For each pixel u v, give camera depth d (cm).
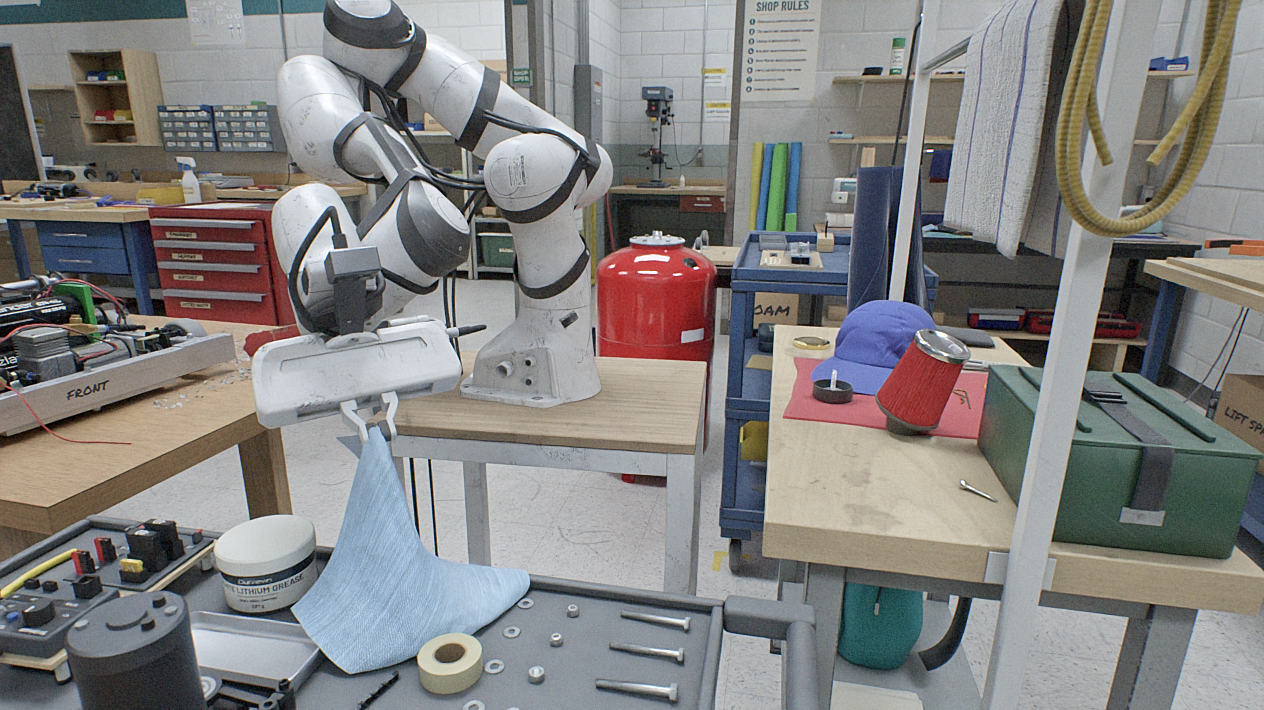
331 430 310.5
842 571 78.3
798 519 75.6
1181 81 379.8
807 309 456.6
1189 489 67.2
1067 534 70.9
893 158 151.0
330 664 63.5
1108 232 55.3
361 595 65.6
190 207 316.0
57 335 119.6
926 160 417.2
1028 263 420.8
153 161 529.9
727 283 276.2
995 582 71.5
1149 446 66.9
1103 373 88.1
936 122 410.5
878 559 73.8
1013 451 80.1
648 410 106.2
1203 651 176.2
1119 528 69.6
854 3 402.6
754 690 162.8
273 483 172.3
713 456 286.2
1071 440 63.8
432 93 105.1
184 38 496.8
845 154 425.8
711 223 704.2
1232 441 67.7
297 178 505.7
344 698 59.6
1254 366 309.1
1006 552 70.7
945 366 91.2
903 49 390.5
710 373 256.3
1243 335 317.8
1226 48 51.3
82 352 124.5
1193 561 68.2
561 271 104.8
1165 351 364.1
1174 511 68.0
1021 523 67.6
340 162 90.7
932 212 408.6
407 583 65.0
